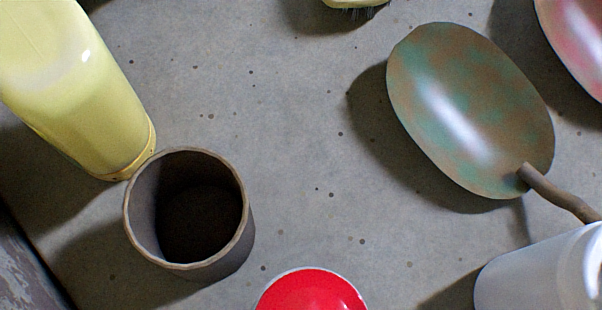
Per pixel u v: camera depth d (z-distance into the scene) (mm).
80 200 424
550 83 453
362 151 437
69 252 414
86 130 299
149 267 412
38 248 415
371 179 431
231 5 467
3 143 435
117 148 338
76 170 430
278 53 457
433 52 437
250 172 431
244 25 463
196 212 419
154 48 457
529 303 315
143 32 460
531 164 425
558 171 434
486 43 429
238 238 328
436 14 468
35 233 417
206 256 411
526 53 460
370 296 409
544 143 424
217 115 443
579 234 283
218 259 327
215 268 350
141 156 409
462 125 439
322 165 433
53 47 272
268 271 413
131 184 335
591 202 428
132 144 349
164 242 413
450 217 424
